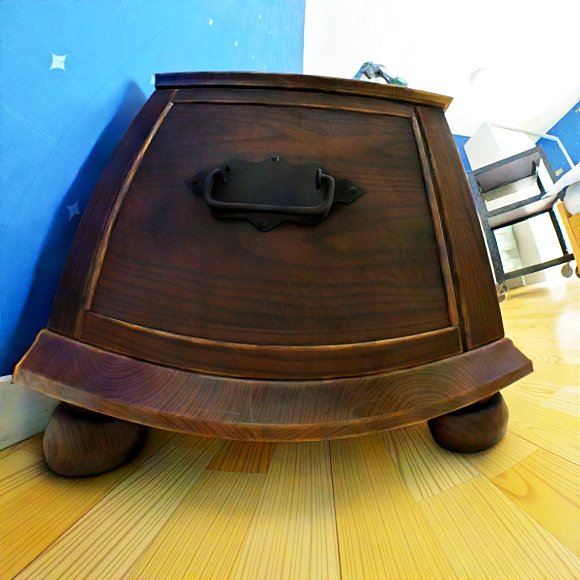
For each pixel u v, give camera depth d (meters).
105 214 0.131
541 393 0.185
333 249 0.199
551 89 2.758
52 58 0.081
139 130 0.191
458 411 0.143
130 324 0.099
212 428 0.074
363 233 0.215
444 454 0.124
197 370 0.104
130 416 0.053
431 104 0.353
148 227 0.149
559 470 0.064
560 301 0.716
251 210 0.181
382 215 0.232
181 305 0.129
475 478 0.084
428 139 0.308
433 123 0.331
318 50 2.108
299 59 1.869
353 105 0.307
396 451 0.138
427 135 0.312
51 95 0.089
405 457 0.127
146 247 0.139
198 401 0.085
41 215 0.085
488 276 0.218
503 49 2.219
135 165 0.169
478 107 3.066
